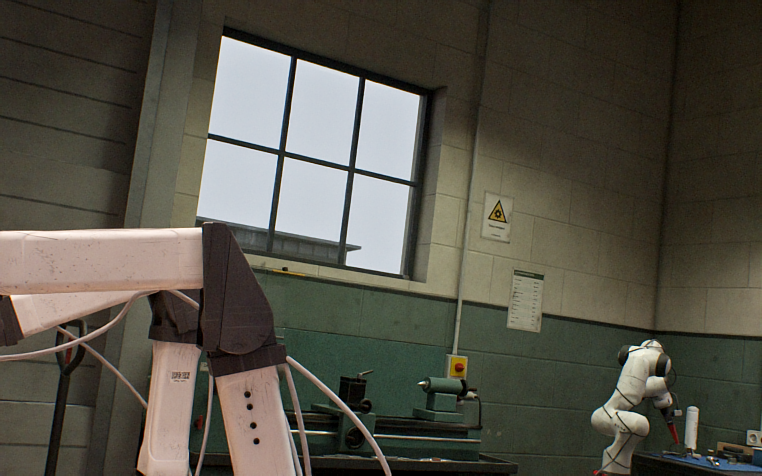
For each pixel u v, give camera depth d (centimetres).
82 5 332.1
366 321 400.3
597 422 355.8
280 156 394.4
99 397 317.8
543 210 461.3
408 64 418.3
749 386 445.2
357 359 390.6
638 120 503.5
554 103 468.6
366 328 400.1
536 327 455.3
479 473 356.4
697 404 470.0
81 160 329.7
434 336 420.4
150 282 79.2
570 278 469.9
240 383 80.0
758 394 440.2
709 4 506.9
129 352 326.9
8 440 302.7
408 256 429.8
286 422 85.8
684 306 487.6
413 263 430.6
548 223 462.9
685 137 506.2
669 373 488.9
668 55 519.7
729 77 486.6
